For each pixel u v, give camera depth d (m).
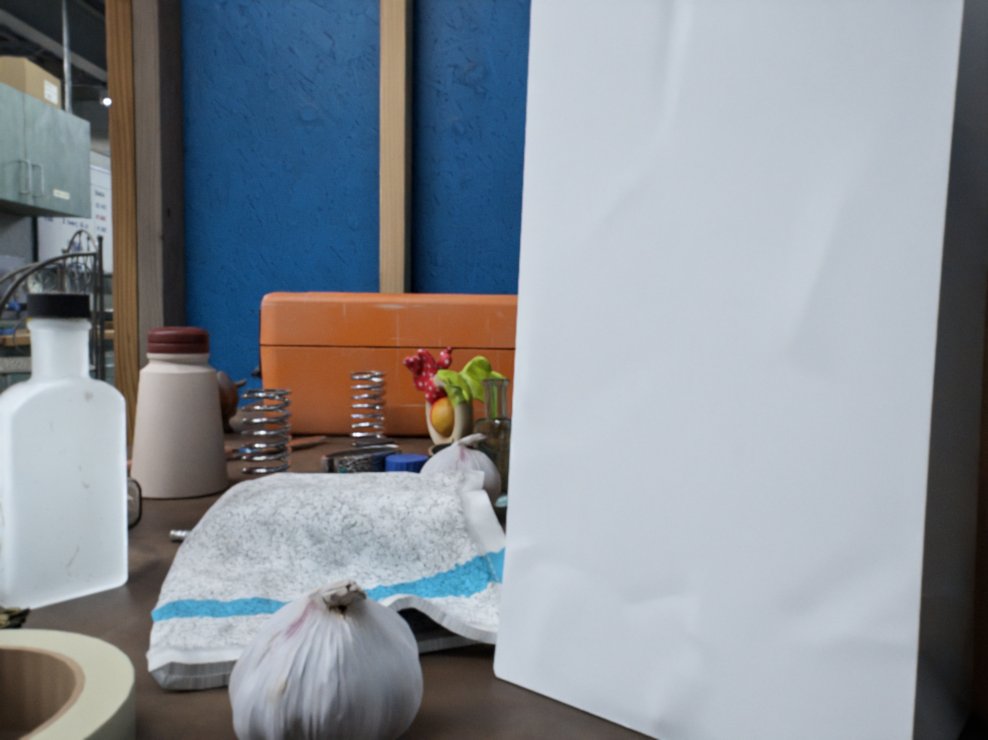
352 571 0.334
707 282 0.234
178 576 0.331
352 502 0.339
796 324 0.218
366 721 0.207
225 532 0.352
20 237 3.649
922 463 0.198
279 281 1.332
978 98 0.236
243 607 0.308
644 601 0.243
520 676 0.269
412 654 0.224
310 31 1.305
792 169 0.222
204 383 0.537
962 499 0.247
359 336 0.778
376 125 1.313
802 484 0.216
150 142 1.231
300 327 0.777
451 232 1.322
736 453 0.227
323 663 0.206
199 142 1.319
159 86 1.228
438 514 0.325
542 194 0.269
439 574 0.325
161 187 1.238
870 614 0.203
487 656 0.292
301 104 1.312
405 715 0.217
